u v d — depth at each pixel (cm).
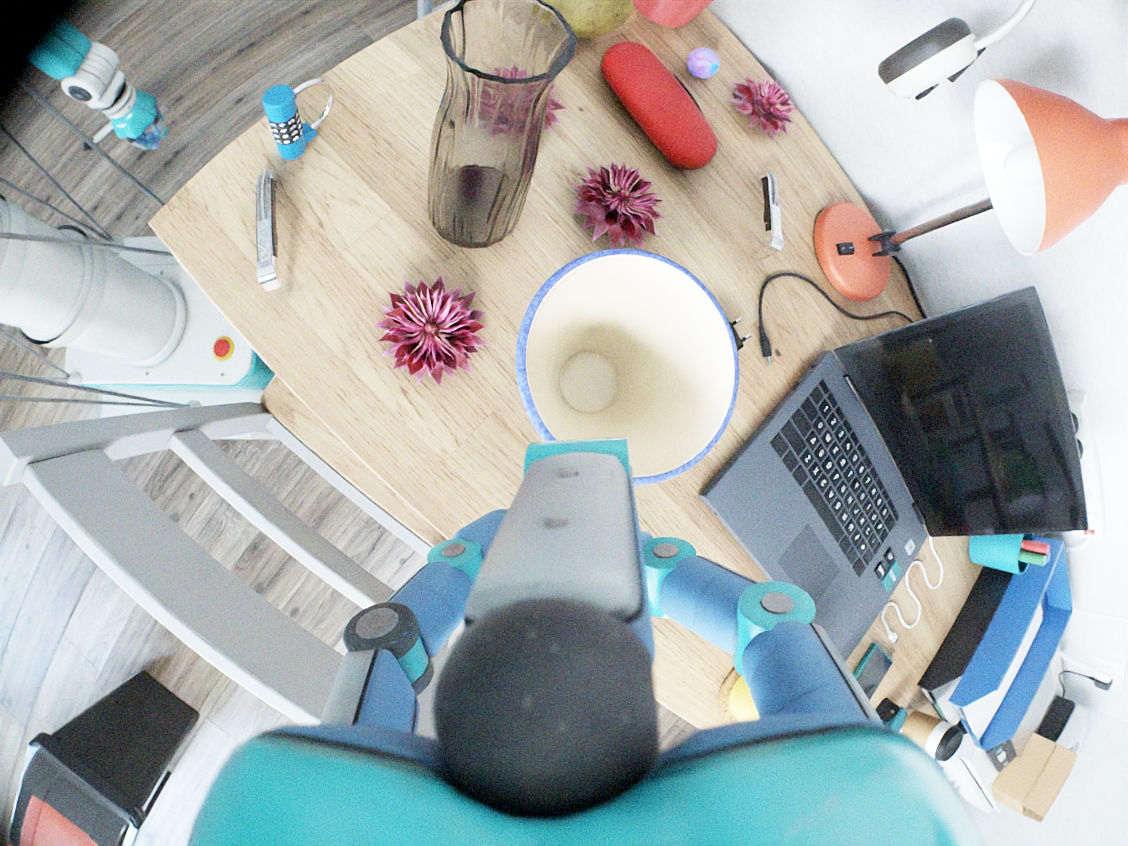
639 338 34.0
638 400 35.8
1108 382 42.2
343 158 29.3
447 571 9.6
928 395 43.8
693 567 9.3
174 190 68.1
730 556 47.1
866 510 52.5
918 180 44.8
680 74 40.0
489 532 11.0
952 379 40.6
